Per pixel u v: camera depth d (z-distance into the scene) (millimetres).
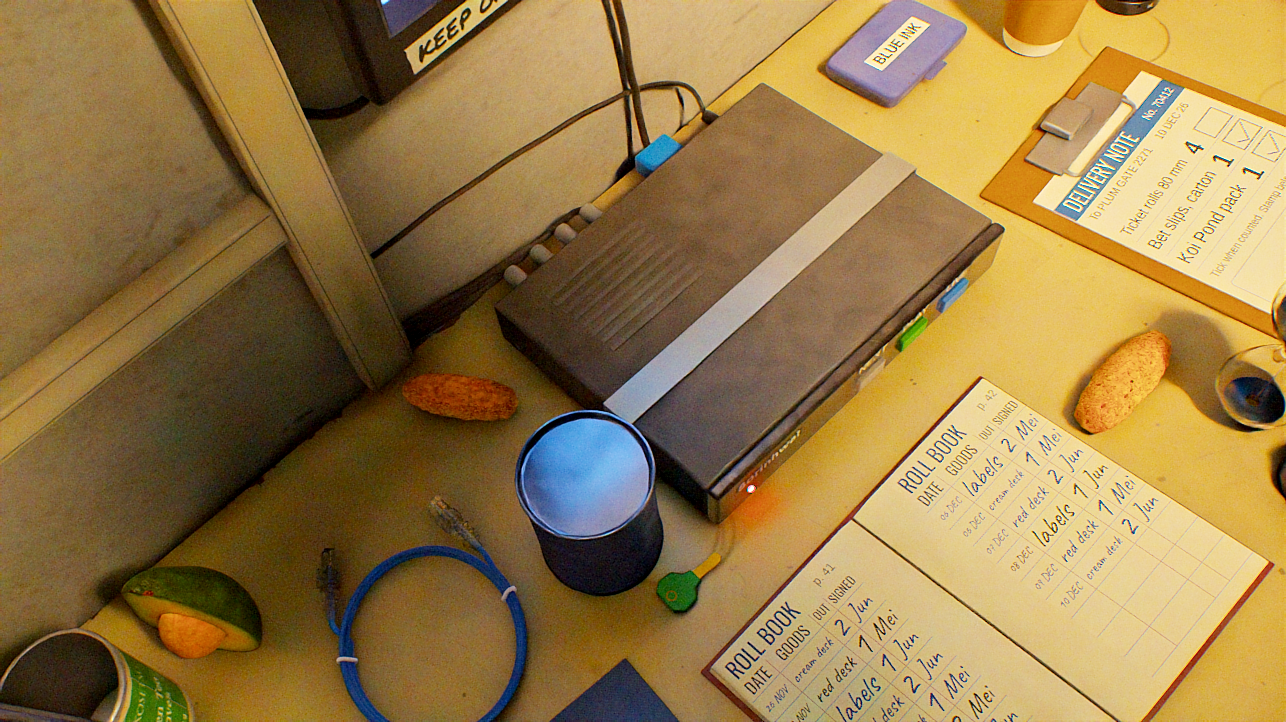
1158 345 649
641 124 778
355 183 640
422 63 510
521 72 678
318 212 605
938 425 671
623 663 632
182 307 580
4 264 513
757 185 733
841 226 702
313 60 562
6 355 547
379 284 682
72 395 566
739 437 643
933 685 588
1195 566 594
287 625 685
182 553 725
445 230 727
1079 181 737
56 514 644
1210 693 571
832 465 672
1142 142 744
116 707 573
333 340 719
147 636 699
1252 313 669
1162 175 728
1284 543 601
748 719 606
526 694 636
